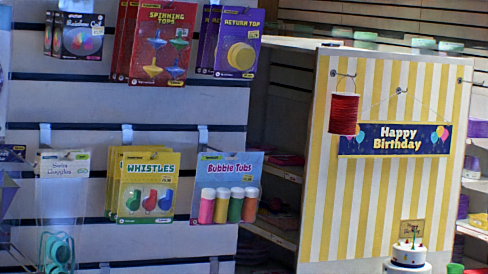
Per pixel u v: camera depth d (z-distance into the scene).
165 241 2.080
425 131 4.075
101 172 1.993
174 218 2.097
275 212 4.609
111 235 2.013
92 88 1.938
